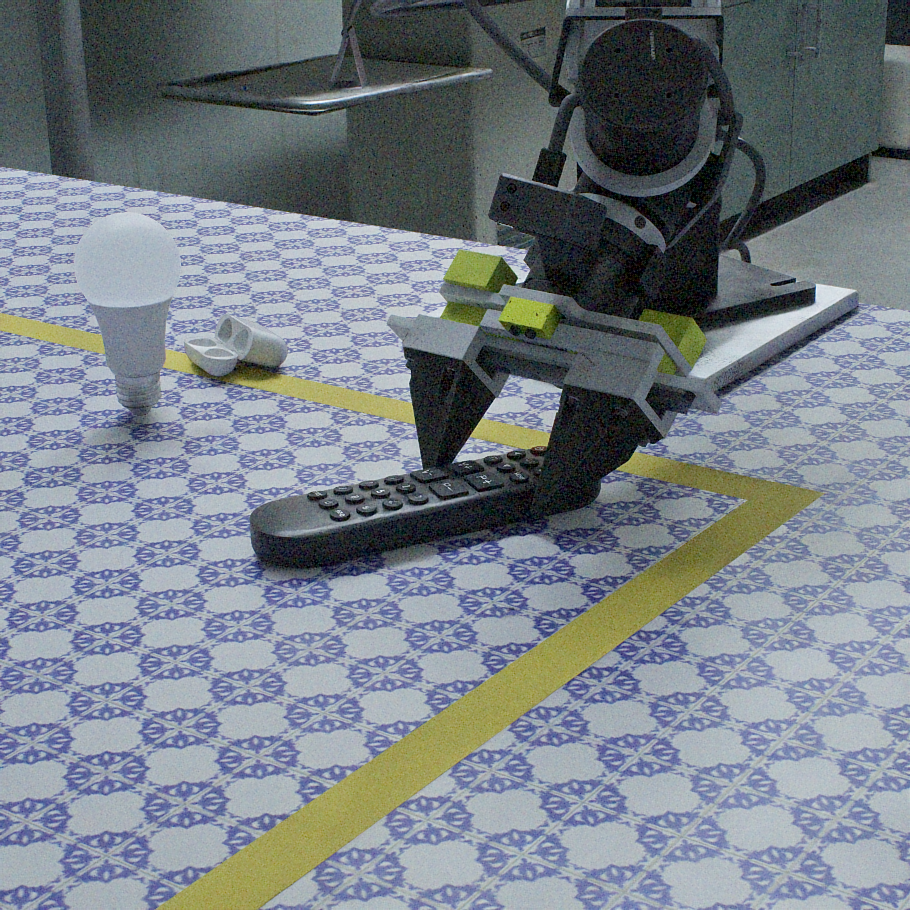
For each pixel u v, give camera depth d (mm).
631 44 886
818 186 4965
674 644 798
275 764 711
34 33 3160
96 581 870
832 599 837
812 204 4882
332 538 874
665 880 634
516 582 860
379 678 775
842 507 936
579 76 883
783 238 4559
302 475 991
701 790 688
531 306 926
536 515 908
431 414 955
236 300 1305
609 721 737
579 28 946
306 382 1134
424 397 960
